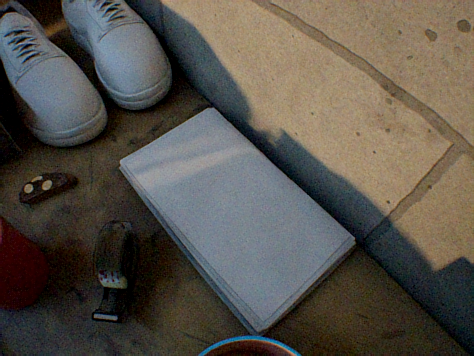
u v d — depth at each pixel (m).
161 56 0.440
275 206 0.361
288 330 0.311
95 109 0.400
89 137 0.406
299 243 0.340
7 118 0.441
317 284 0.330
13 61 0.377
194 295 0.326
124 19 0.431
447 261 0.271
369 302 0.328
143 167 0.379
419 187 0.258
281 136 0.385
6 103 0.457
